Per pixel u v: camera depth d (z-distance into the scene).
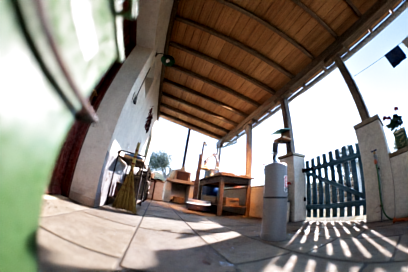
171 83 3.560
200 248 0.673
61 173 0.883
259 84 2.919
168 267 0.400
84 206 0.876
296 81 2.384
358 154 1.250
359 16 1.050
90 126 1.223
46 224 0.305
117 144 1.490
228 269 0.438
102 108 1.333
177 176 4.654
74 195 0.937
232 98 3.644
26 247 0.060
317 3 1.291
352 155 1.328
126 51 1.629
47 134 0.139
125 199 1.265
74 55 0.151
